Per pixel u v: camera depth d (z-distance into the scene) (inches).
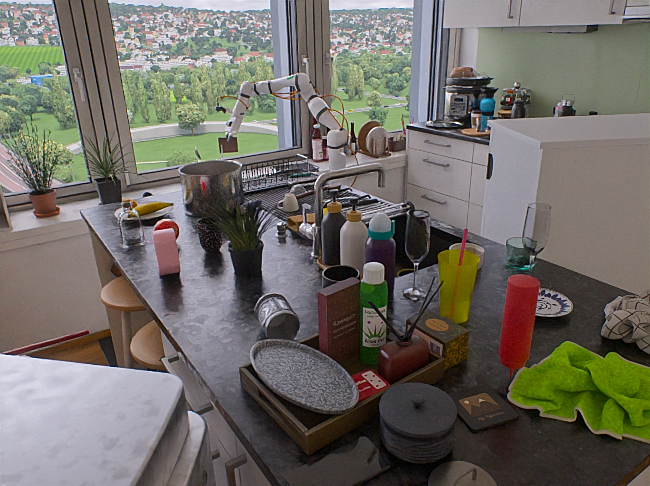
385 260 48.58
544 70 128.94
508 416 34.27
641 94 111.57
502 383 37.75
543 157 55.99
